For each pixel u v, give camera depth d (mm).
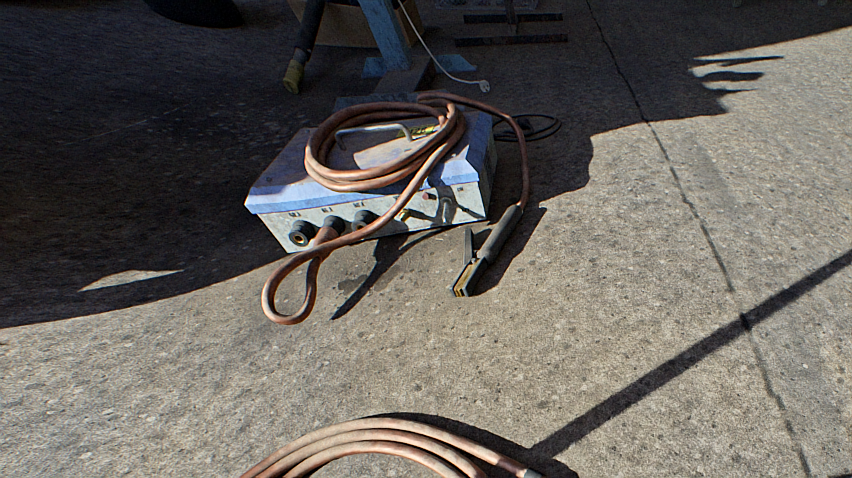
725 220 804
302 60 1272
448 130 697
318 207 678
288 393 569
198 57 1336
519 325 639
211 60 1335
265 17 1650
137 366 593
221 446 518
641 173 902
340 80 1322
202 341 625
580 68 1381
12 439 521
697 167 928
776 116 1158
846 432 549
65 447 515
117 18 1422
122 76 1184
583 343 620
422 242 761
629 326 640
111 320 646
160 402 557
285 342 625
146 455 509
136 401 557
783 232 791
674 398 572
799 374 599
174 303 674
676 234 770
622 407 563
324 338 628
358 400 563
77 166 900
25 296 667
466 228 782
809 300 685
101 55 1243
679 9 2020
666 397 573
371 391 572
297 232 676
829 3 2175
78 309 656
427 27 1730
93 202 831
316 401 562
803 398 577
